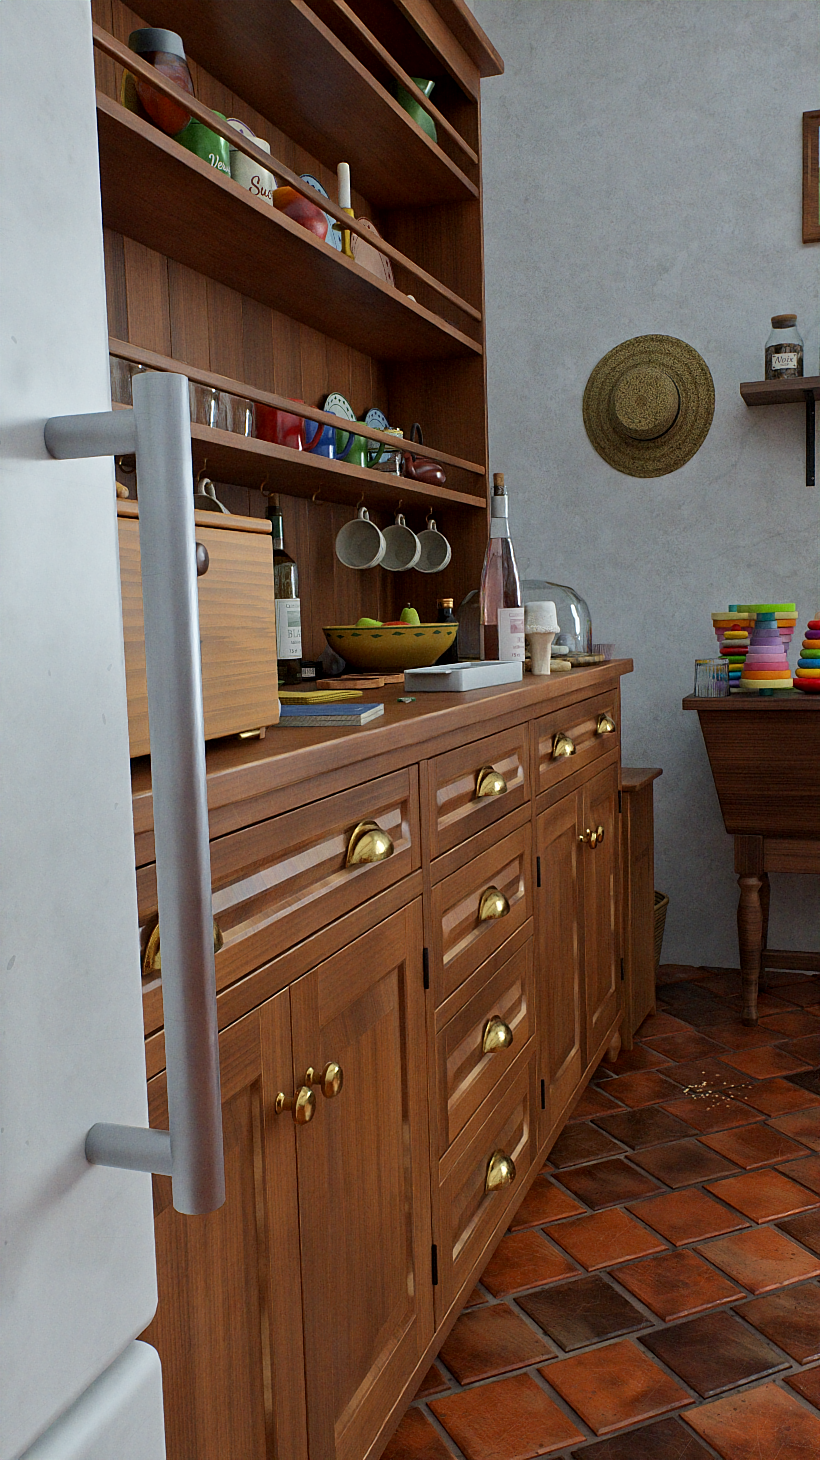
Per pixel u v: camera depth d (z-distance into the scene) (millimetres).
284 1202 1123
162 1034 921
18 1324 483
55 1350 505
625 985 2799
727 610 3329
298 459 1802
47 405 497
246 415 2126
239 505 2103
